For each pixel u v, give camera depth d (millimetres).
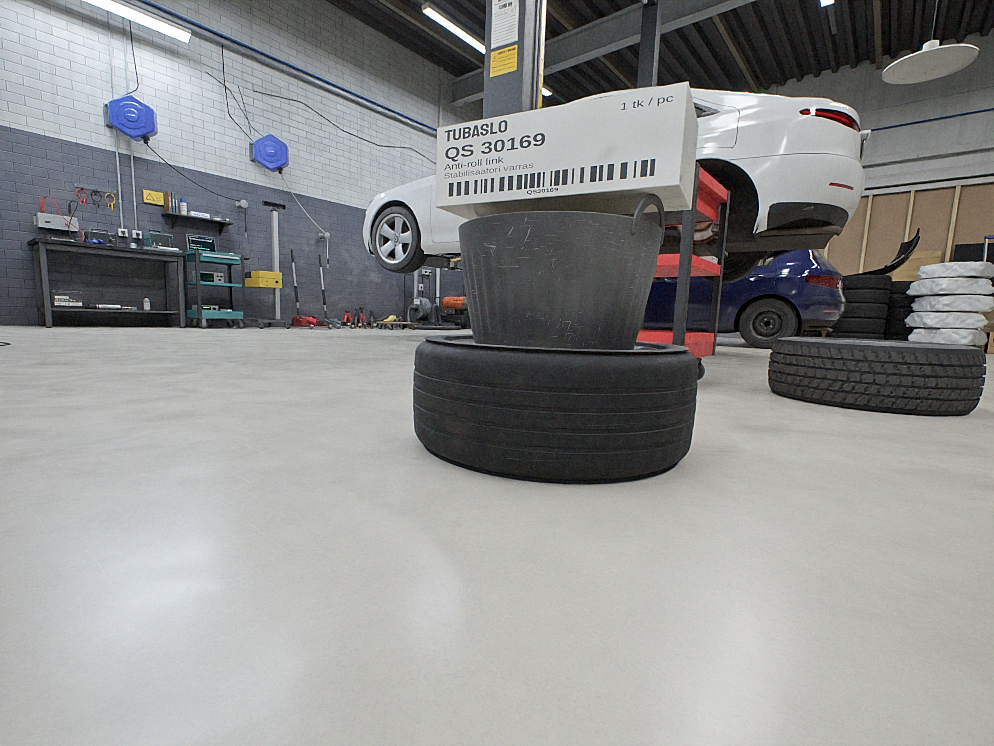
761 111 3017
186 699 340
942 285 6435
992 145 7439
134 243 5749
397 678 366
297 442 1003
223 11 6202
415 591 481
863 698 363
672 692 362
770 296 5926
